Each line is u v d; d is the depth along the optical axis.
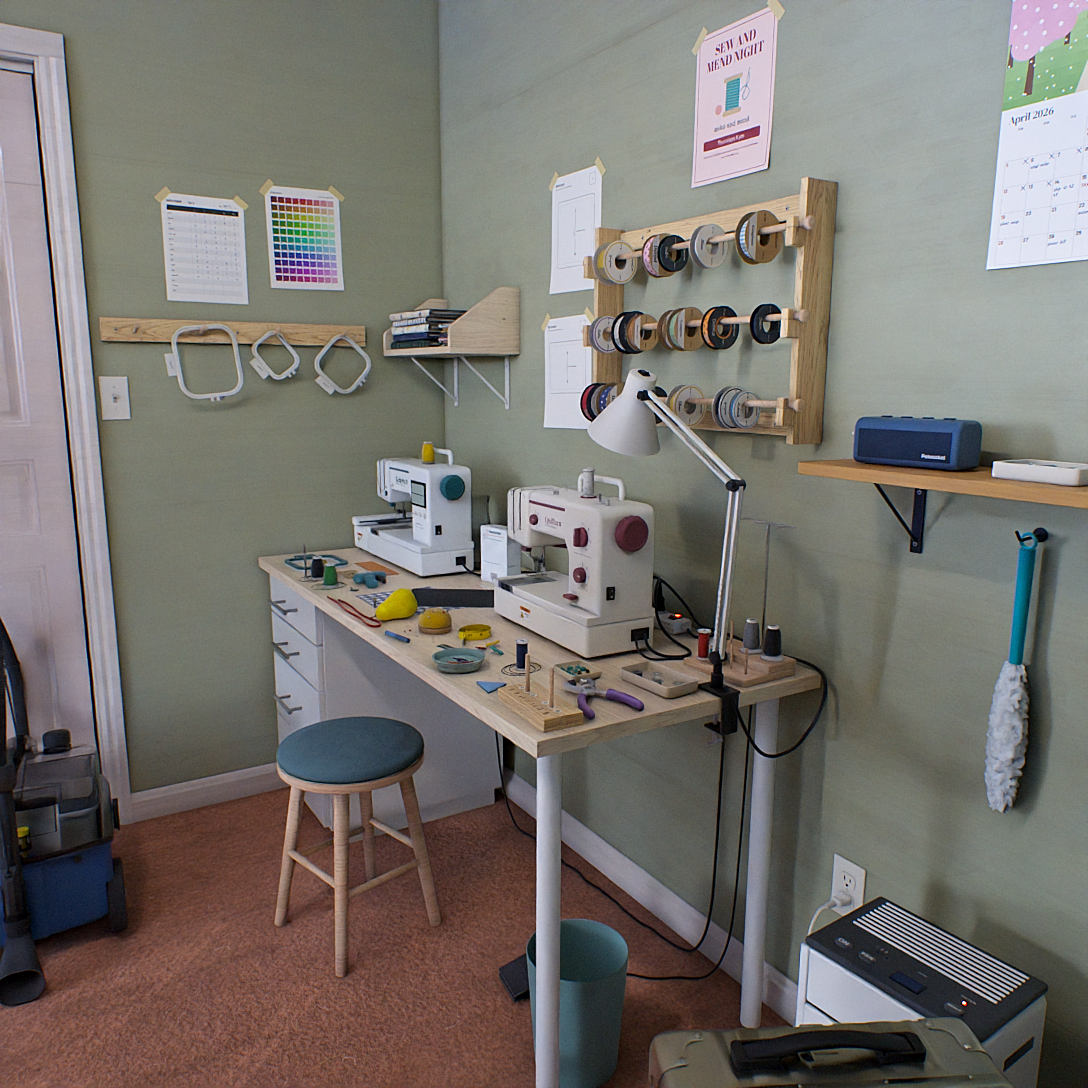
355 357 2.738
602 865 2.348
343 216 2.649
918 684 1.487
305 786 1.904
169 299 2.436
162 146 2.371
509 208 2.456
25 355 2.313
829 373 1.582
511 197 2.441
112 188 2.327
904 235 1.429
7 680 2.417
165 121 2.366
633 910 2.187
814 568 1.654
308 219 2.598
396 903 2.212
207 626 2.639
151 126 2.350
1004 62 1.268
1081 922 1.292
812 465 1.392
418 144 2.732
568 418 2.304
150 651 2.566
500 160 2.472
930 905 1.509
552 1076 1.508
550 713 1.376
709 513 1.884
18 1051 1.723
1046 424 1.266
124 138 2.323
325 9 2.528
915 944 1.304
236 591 2.666
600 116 2.071
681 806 2.061
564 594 1.747
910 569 1.479
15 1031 1.776
